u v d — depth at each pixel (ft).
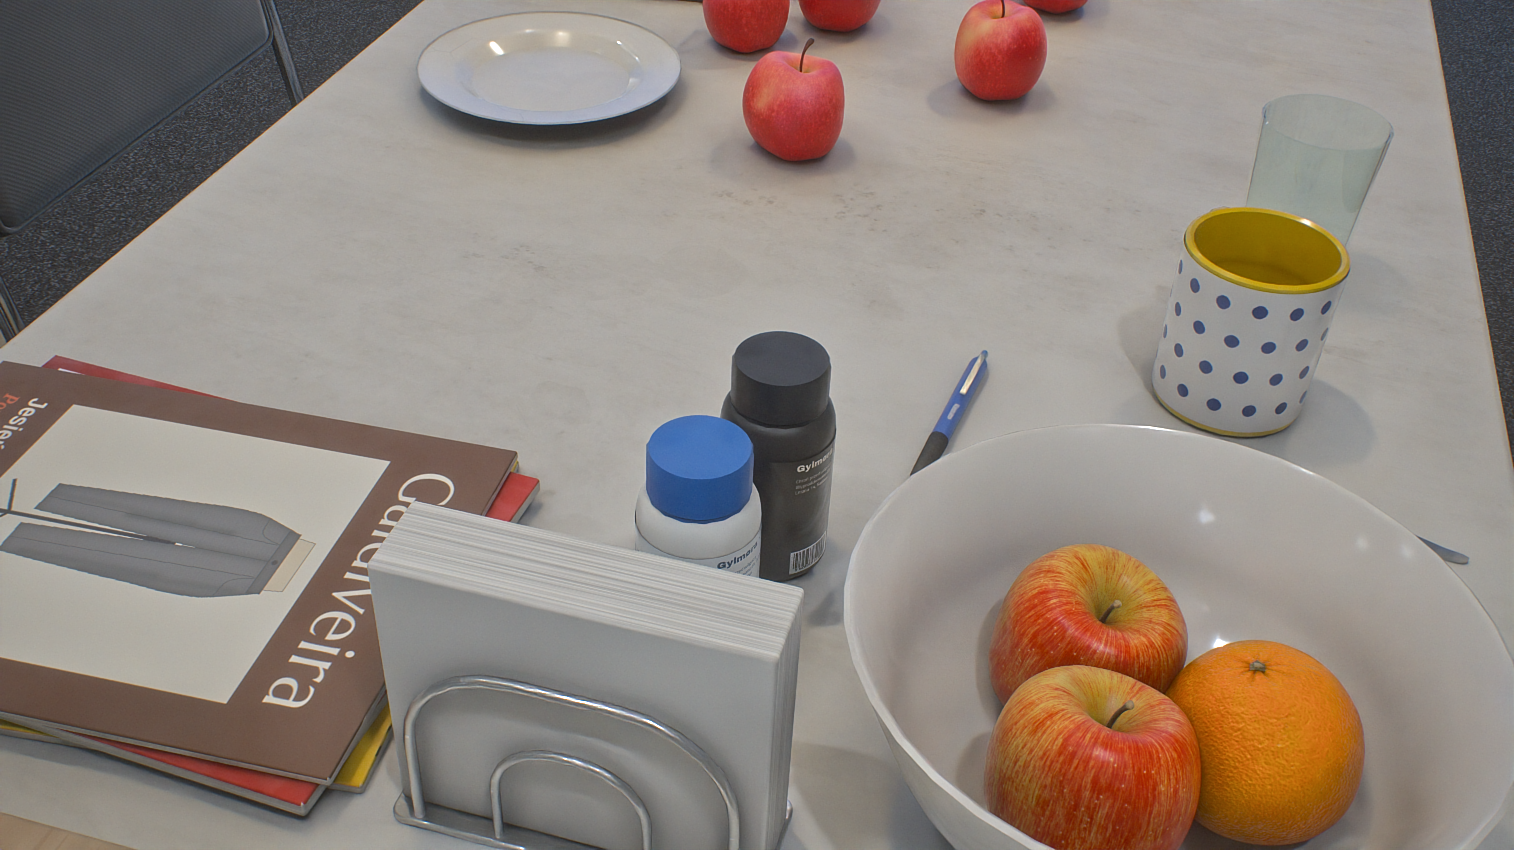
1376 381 2.796
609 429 2.595
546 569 1.708
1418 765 1.846
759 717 1.669
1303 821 1.794
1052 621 1.897
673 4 4.065
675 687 1.679
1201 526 2.123
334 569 2.209
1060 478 2.121
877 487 2.500
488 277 2.961
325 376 2.684
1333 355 2.858
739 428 2.012
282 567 2.208
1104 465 2.122
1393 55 3.970
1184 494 2.120
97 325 2.781
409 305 2.873
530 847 1.898
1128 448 2.114
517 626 1.692
